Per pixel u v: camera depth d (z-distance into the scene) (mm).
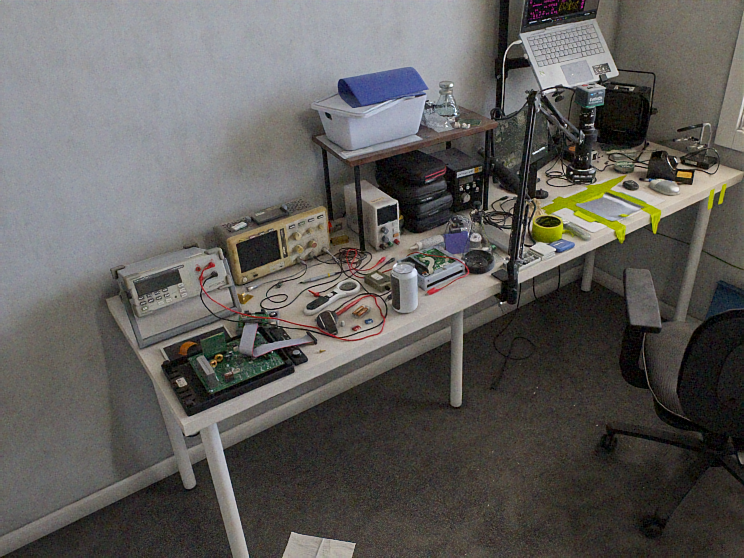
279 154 2006
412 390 2565
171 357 1613
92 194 1750
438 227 2102
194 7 1695
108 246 1833
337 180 2162
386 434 2380
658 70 2500
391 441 2351
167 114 1771
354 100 1865
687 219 2611
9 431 1901
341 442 2360
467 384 2576
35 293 1777
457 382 2399
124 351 1996
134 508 2169
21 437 1929
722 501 2068
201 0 1697
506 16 2177
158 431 2189
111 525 2119
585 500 2098
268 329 1687
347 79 1862
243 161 1950
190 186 1892
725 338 1521
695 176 2306
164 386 1538
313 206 1943
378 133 1897
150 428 2166
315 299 1771
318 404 2529
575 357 2674
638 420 2370
